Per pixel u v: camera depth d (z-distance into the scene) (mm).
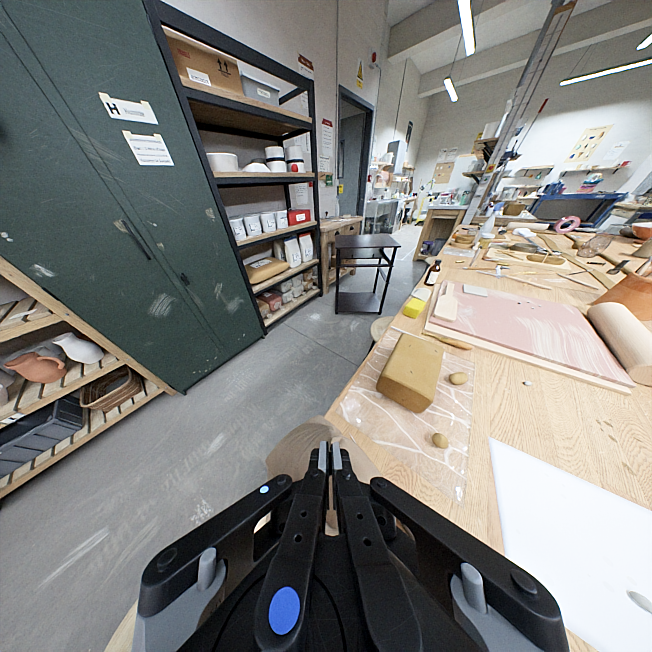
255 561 64
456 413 316
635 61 2580
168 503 775
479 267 808
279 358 1451
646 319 466
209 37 679
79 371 836
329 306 2033
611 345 383
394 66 3000
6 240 501
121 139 591
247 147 1285
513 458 256
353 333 1637
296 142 1568
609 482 227
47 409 959
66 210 562
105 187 606
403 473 254
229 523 62
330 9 1325
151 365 958
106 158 583
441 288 653
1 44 397
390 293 2186
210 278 1032
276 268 1538
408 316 559
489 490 232
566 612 159
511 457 258
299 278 1891
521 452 261
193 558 51
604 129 3345
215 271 1039
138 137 617
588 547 187
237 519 64
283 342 1602
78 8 447
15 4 391
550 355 379
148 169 669
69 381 789
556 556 184
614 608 157
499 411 312
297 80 1002
